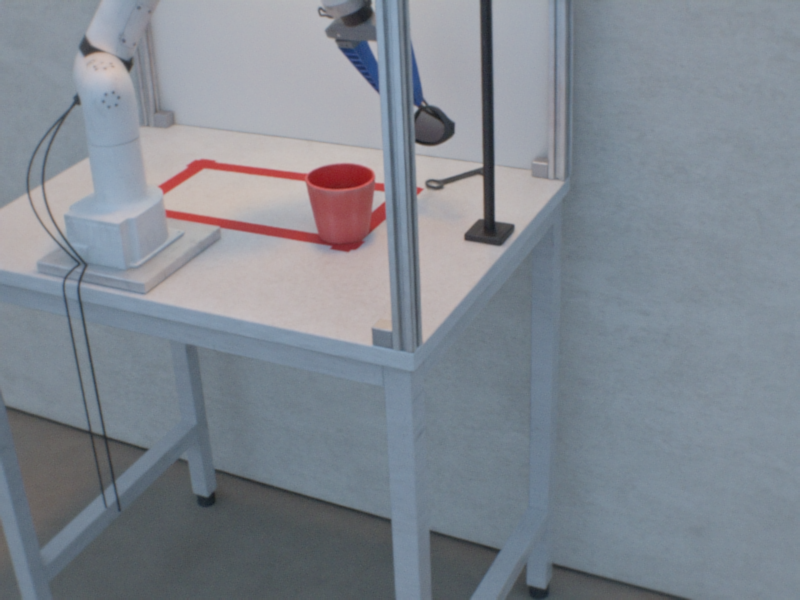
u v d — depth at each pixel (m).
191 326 1.757
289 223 1.963
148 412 2.940
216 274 1.818
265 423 2.767
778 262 2.026
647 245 2.130
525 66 2.027
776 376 2.120
